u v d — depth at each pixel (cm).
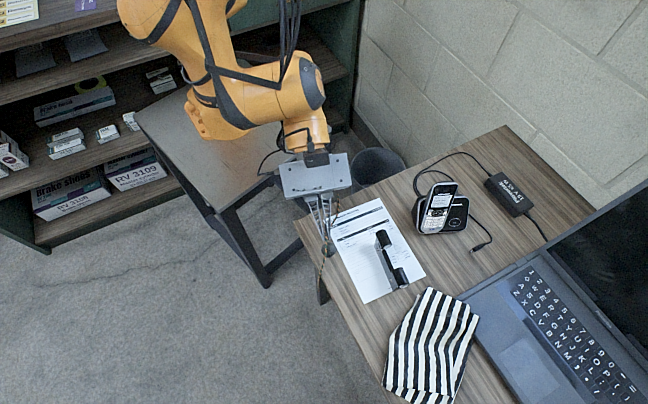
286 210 162.3
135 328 135.0
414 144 135.9
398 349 59.8
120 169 146.2
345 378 126.1
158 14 58.5
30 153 126.9
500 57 83.6
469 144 86.5
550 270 68.0
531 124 83.9
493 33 82.6
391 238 73.2
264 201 164.8
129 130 132.7
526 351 60.4
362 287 67.8
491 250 71.9
